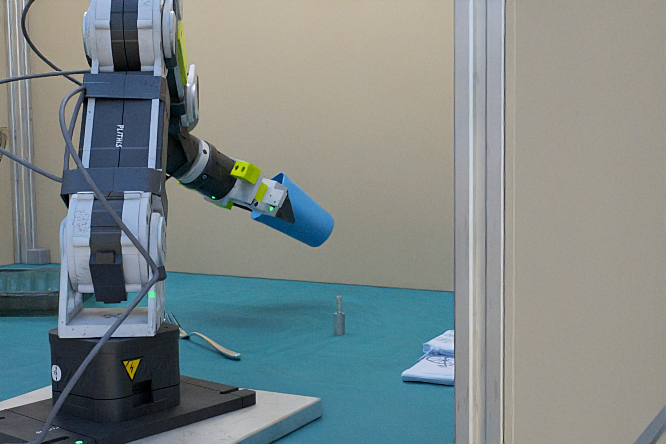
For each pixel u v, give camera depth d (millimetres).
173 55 1045
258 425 897
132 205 897
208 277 1796
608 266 796
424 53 1612
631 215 855
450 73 1596
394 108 1643
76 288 908
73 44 1912
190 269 1843
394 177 1654
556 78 664
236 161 1371
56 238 1972
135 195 902
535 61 627
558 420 695
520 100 606
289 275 1755
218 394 957
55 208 1966
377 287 1677
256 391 1005
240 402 947
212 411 922
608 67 775
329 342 1291
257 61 1744
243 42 1753
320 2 1682
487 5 599
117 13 1005
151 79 1004
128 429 856
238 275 1800
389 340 1298
